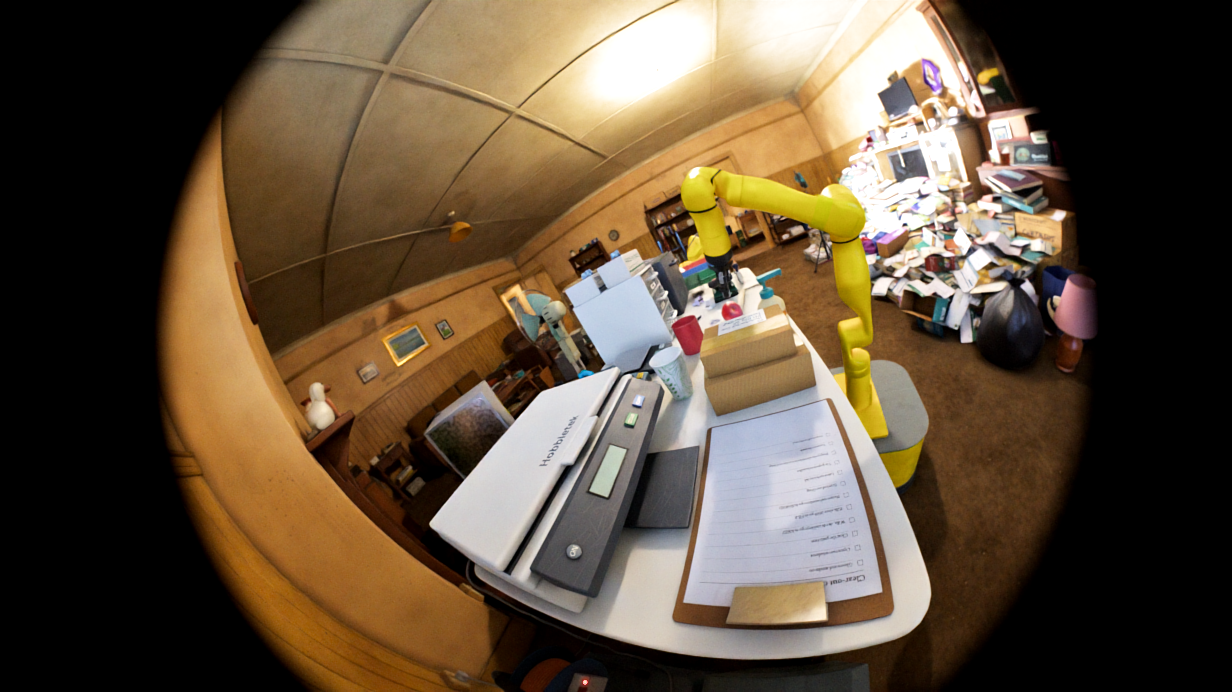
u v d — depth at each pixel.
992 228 0.546
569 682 0.255
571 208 5.282
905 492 0.509
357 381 2.517
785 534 0.215
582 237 5.581
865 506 0.181
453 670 0.339
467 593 0.590
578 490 0.300
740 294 0.930
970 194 0.726
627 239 5.340
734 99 2.871
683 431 0.484
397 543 0.548
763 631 0.134
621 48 1.287
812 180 3.685
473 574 1.071
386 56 0.463
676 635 0.167
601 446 0.369
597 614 0.220
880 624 0.076
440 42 0.595
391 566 0.432
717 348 0.446
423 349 3.622
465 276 4.862
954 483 0.378
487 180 2.377
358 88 0.504
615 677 0.351
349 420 0.542
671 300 1.129
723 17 1.070
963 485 0.345
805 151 3.474
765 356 0.407
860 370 0.609
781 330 0.380
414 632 0.348
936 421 0.589
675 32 1.218
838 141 2.713
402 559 0.474
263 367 0.352
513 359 4.812
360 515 0.434
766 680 0.141
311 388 0.486
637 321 0.927
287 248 0.879
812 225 0.407
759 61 1.849
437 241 2.915
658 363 0.605
